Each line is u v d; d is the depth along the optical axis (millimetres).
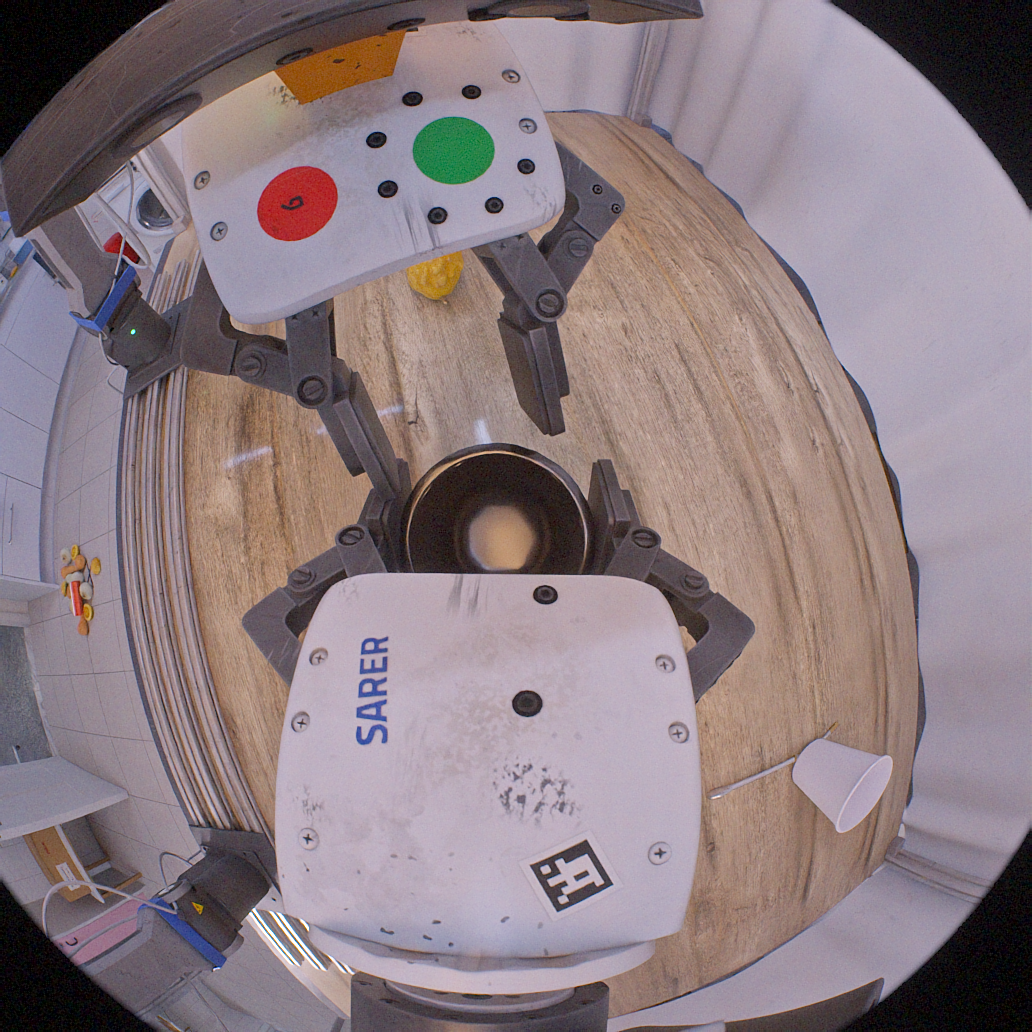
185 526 371
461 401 397
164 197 391
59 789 668
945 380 246
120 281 257
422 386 400
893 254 238
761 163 369
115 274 248
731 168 430
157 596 339
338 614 103
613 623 99
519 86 63
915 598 427
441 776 69
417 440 390
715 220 464
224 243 70
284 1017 650
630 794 66
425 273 369
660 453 388
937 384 263
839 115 157
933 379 269
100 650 1130
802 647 351
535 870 54
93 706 1074
